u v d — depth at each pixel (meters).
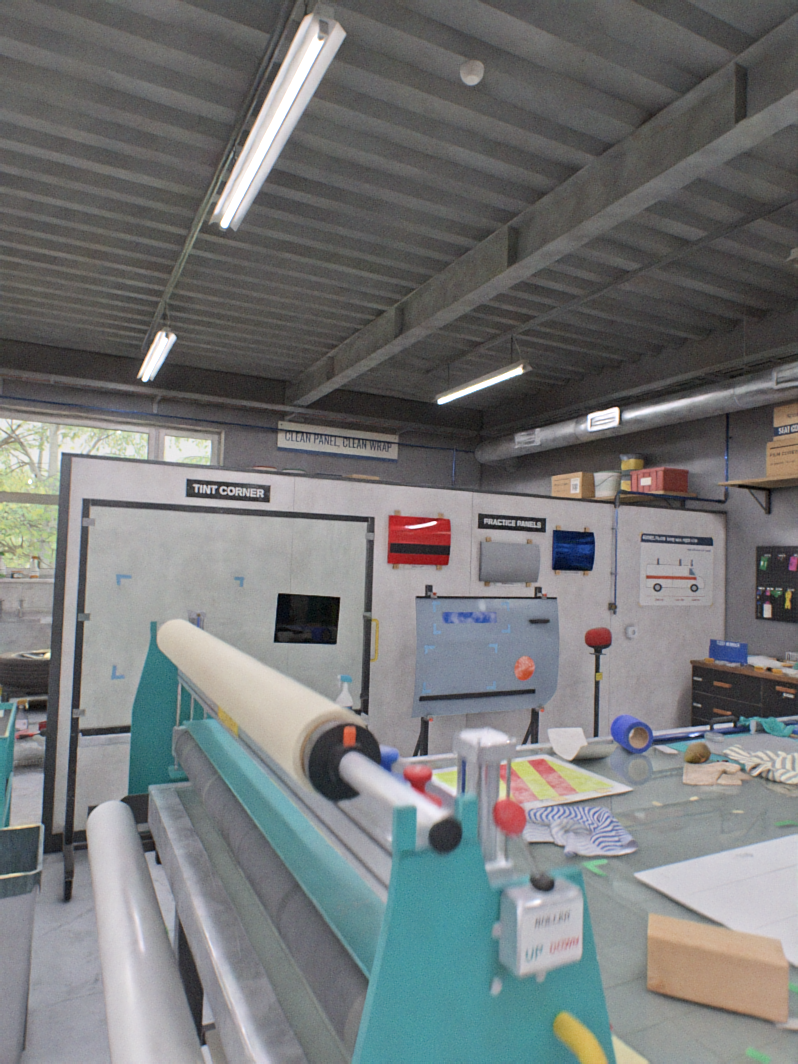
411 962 0.587
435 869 0.600
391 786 0.673
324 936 0.977
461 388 6.902
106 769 3.758
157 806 1.896
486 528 4.879
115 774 3.777
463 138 3.506
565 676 5.166
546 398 8.297
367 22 2.723
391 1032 0.578
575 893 0.628
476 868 0.618
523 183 3.959
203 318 6.191
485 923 0.621
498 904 0.628
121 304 5.910
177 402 7.744
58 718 3.660
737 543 5.871
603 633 4.850
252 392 8.125
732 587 5.894
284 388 8.299
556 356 6.964
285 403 8.285
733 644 5.294
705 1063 0.989
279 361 7.573
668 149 3.245
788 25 2.653
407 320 5.664
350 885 1.076
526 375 7.718
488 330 6.258
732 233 4.392
